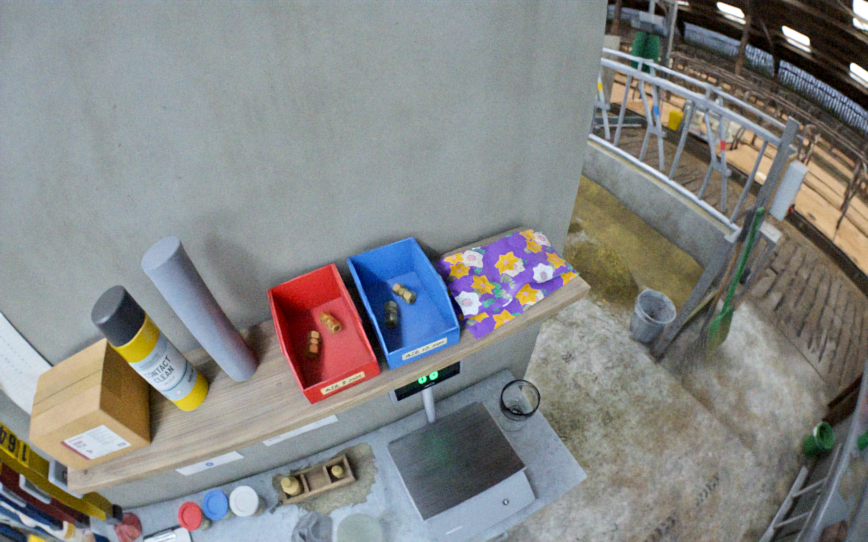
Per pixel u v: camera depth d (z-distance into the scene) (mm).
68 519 402
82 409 267
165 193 333
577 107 555
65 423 248
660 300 2140
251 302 501
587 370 2046
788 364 1832
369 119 413
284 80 330
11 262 221
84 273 313
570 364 2087
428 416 884
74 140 223
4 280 220
